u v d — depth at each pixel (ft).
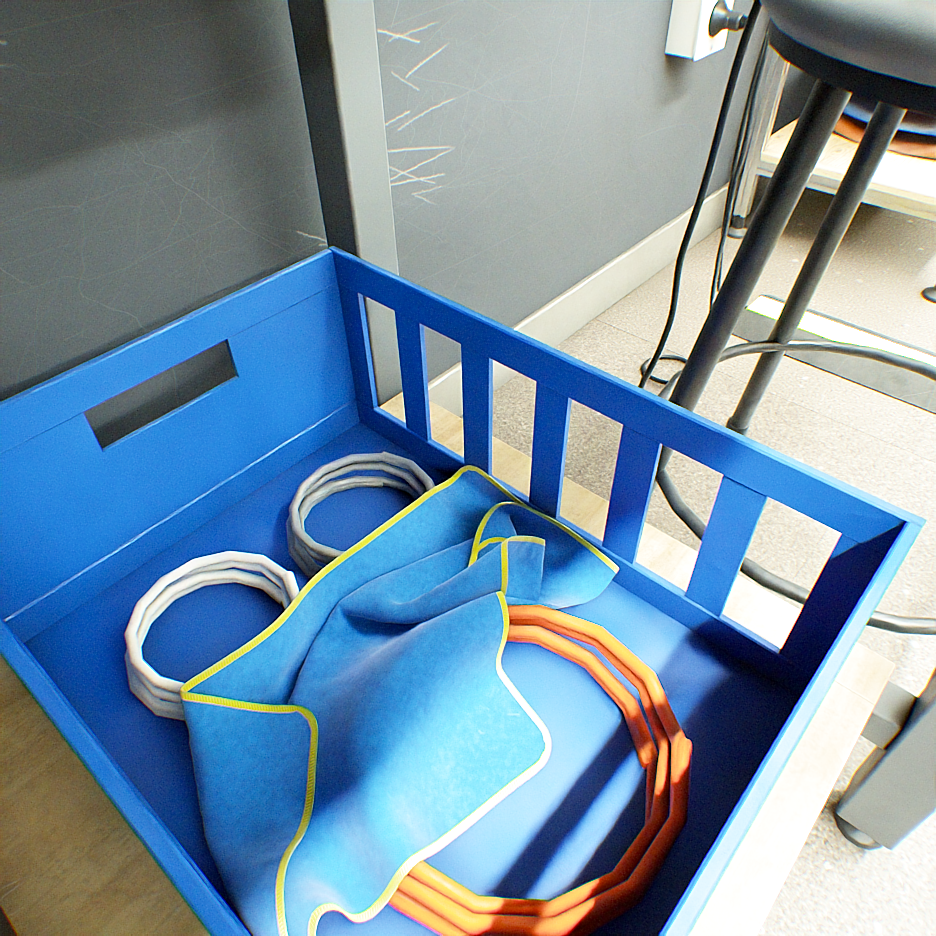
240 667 1.349
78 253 1.517
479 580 1.427
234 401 1.647
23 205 1.399
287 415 1.796
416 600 1.461
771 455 1.144
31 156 1.372
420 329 1.600
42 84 1.333
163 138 1.542
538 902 1.082
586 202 2.938
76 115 1.398
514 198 2.563
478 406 1.604
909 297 3.514
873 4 1.058
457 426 2.057
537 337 3.077
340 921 1.140
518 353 1.415
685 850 1.208
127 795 0.772
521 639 1.465
